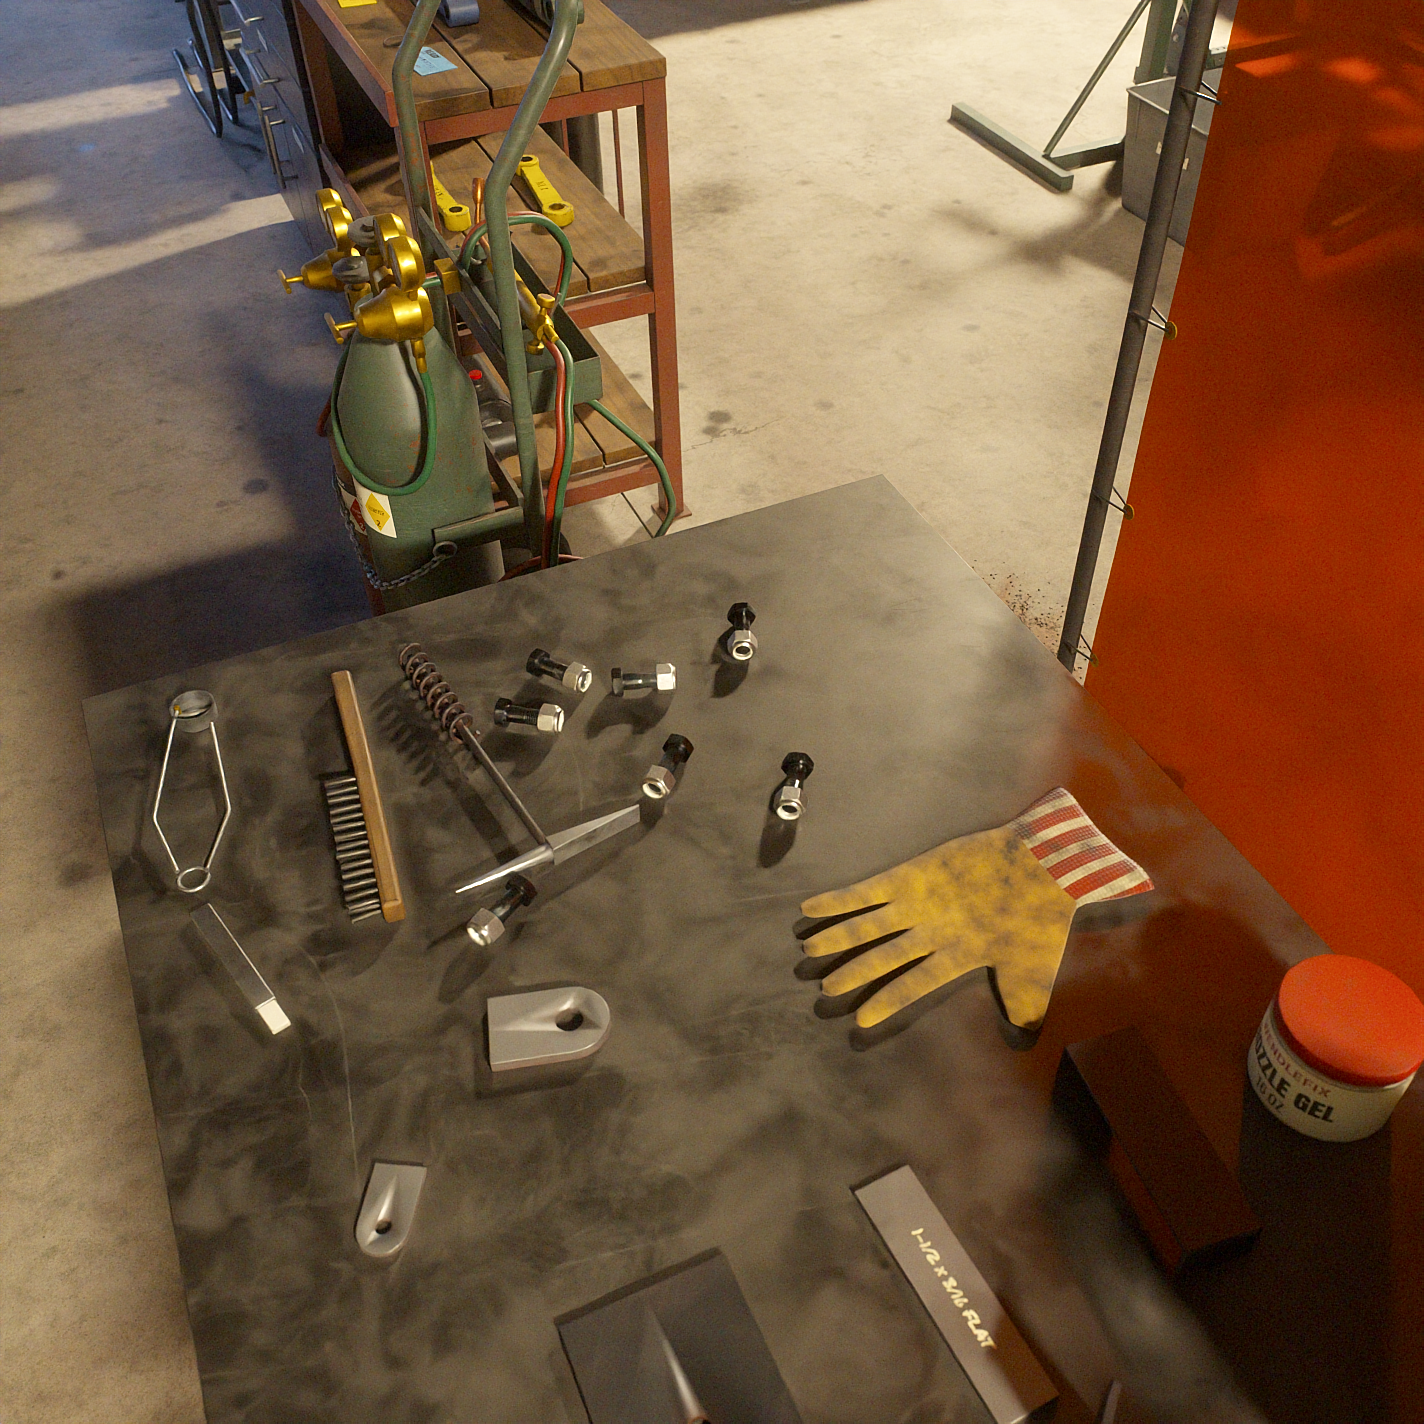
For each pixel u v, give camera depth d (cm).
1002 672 116.9
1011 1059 90.6
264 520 283.6
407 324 158.9
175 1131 88.2
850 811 106.2
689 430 304.0
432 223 191.0
